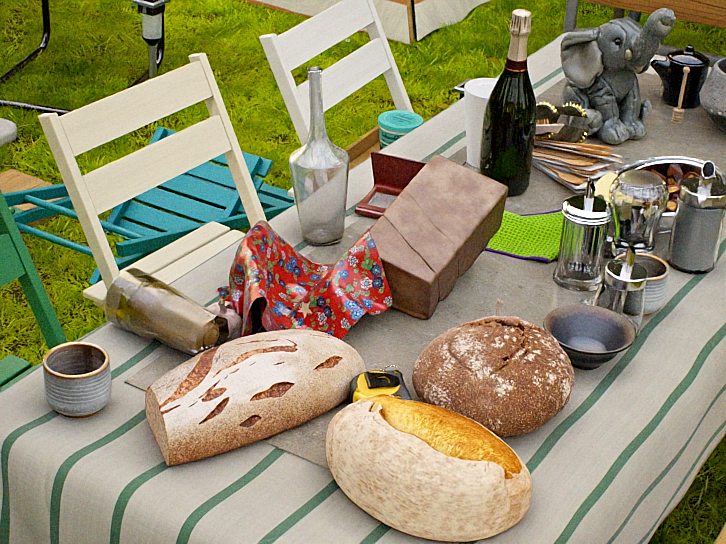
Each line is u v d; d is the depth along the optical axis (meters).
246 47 5.021
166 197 3.748
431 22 5.195
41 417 1.744
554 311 1.935
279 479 1.664
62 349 1.764
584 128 2.557
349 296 1.921
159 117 2.655
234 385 1.693
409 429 1.601
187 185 3.745
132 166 2.591
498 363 1.741
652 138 2.601
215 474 1.666
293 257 2.070
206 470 1.671
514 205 2.327
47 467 1.665
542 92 2.779
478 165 2.363
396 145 2.508
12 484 1.694
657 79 2.866
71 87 4.641
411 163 2.251
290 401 1.718
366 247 1.947
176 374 1.710
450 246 1.966
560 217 2.286
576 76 2.549
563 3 5.664
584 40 2.529
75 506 1.642
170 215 3.720
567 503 1.648
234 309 1.950
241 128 4.425
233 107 4.549
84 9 5.278
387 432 1.580
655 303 2.018
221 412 1.671
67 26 5.113
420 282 1.930
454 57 5.029
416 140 2.532
